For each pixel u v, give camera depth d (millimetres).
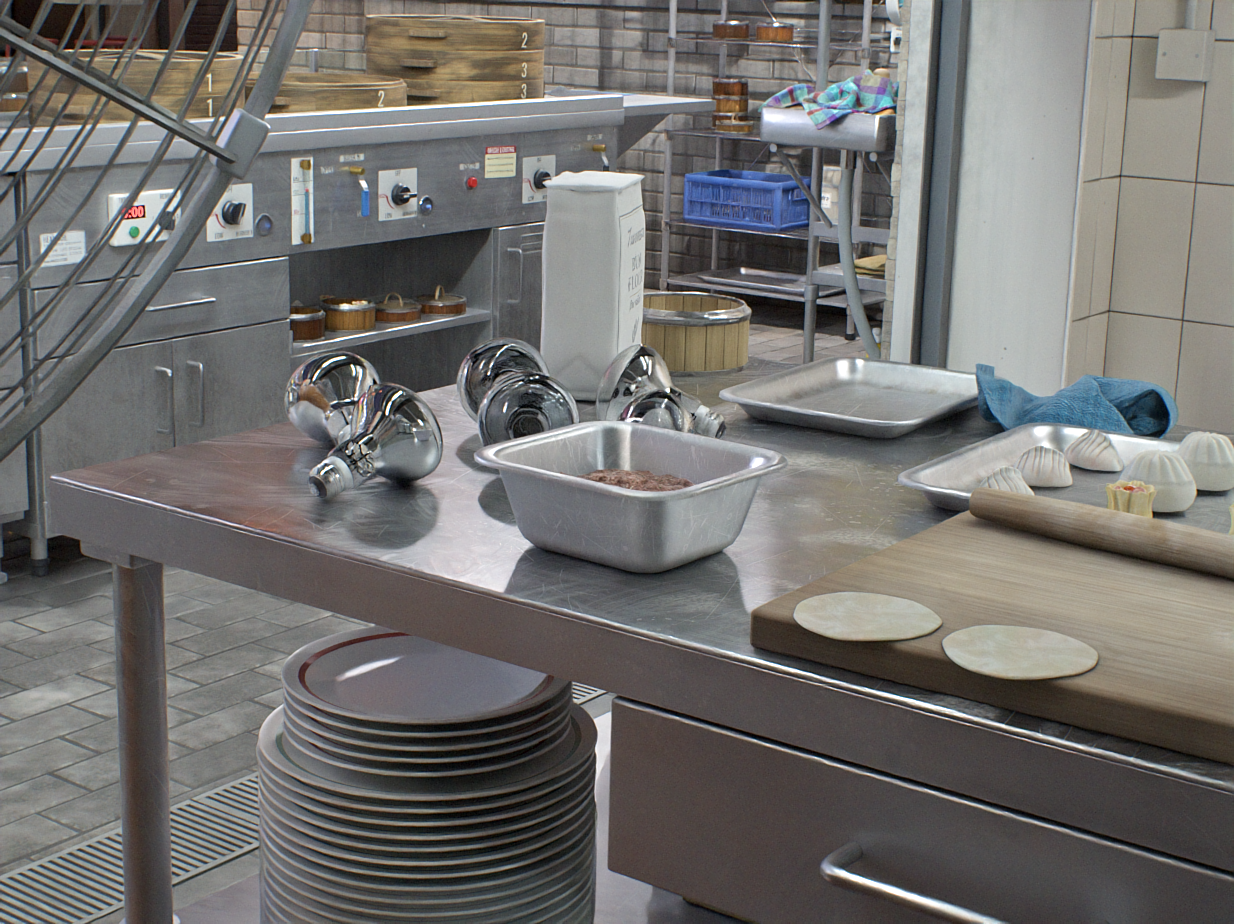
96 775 3050
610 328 1792
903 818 1114
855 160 4223
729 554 1359
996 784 1072
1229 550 1240
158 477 1517
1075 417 1709
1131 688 1054
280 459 1581
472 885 1473
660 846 1223
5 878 2702
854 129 4067
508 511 1450
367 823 1502
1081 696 1056
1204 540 1252
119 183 3953
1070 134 3573
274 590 1388
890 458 1639
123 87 754
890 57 6963
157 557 1458
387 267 5140
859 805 1130
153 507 1451
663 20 7497
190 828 2883
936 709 1087
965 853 1094
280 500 1462
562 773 1502
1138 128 3683
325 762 1542
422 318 4833
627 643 1208
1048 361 3676
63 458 3942
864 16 6547
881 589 1211
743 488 1334
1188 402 3719
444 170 4717
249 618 3797
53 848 2800
